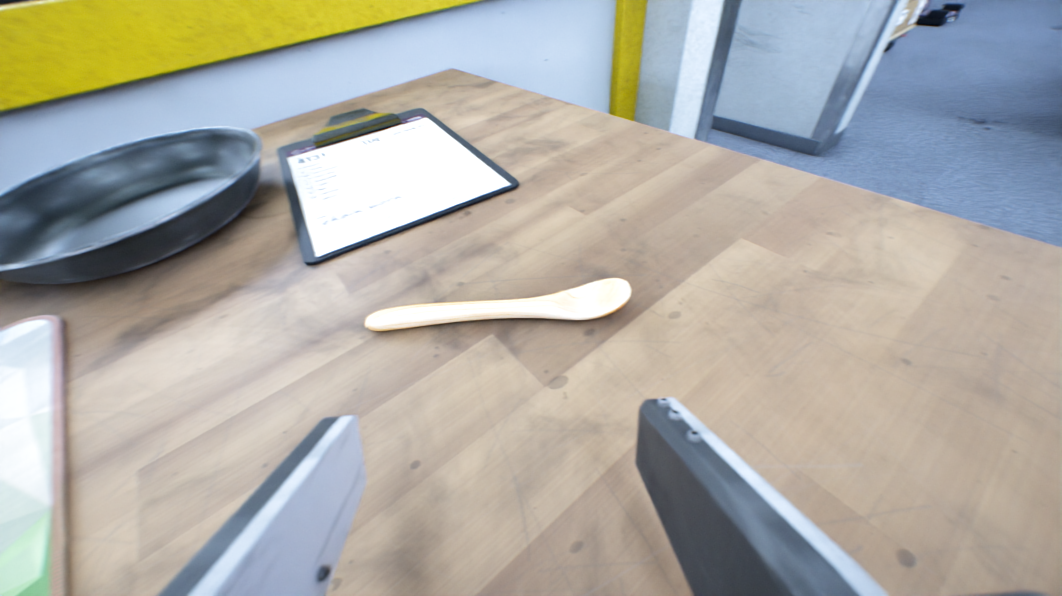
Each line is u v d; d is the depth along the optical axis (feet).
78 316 0.786
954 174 5.303
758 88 6.207
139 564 0.445
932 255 0.669
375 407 0.563
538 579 0.397
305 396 0.589
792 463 0.452
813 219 0.772
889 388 0.505
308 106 1.918
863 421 0.478
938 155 5.687
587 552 0.409
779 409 0.500
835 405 0.496
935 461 0.438
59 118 1.452
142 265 0.853
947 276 0.631
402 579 0.409
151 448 0.551
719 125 6.956
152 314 0.767
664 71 2.965
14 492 0.514
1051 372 0.499
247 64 1.699
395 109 1.532
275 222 0.981
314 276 0.803
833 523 0.406
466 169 1.058
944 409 0.479
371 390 0.585
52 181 1.049
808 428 0.479
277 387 0.607
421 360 0.616
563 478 0.466
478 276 0.750
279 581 0.192
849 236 0.725
